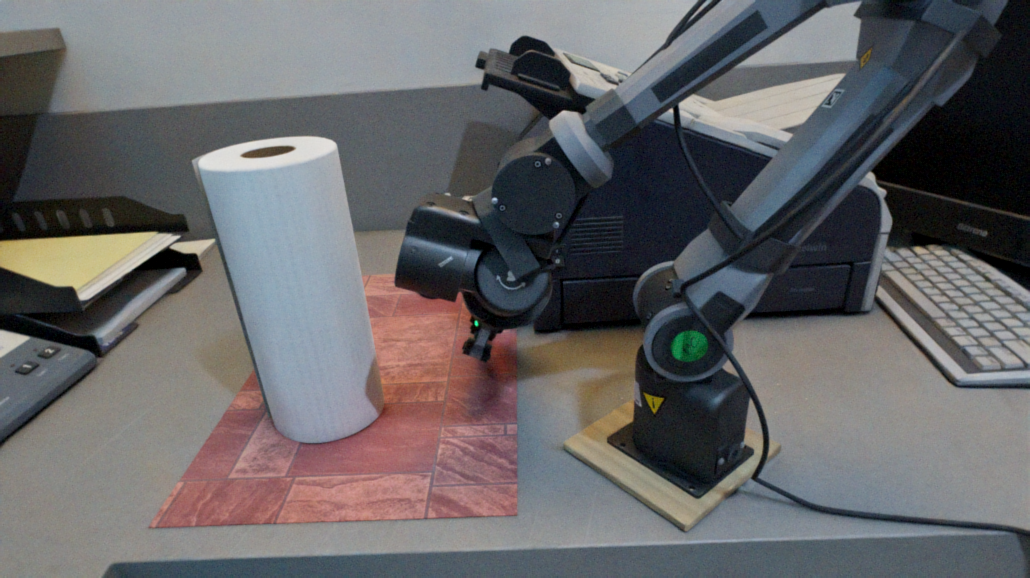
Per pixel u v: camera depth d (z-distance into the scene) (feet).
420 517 1.612
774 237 1.373
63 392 2.272
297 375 1.785
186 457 1.896
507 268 1.508
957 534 1.463
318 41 3.169
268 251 1.606
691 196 2.151
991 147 2.523
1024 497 1.546
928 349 2.095
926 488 1.590
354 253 1.792
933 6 1.090
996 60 2.522
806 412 1.889
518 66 2.134
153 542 1.603
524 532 1.551
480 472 1.747
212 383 2.257
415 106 3.249
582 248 2.241
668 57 1.246
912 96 1.046
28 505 1.757
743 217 1.403
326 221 1.647
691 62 1.231
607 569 1.537
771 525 1.518
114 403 2.185
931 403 1.888
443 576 1.559
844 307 2.359
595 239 2.221
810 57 3.163
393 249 3.306
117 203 3.057
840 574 1.532
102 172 3.441
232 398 2.163
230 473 1.811
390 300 2.754
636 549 1.503
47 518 1.706
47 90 3.304
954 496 1.561
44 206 3.084
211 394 2.194
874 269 2.279
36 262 2.795
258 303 1.688
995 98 2.519
